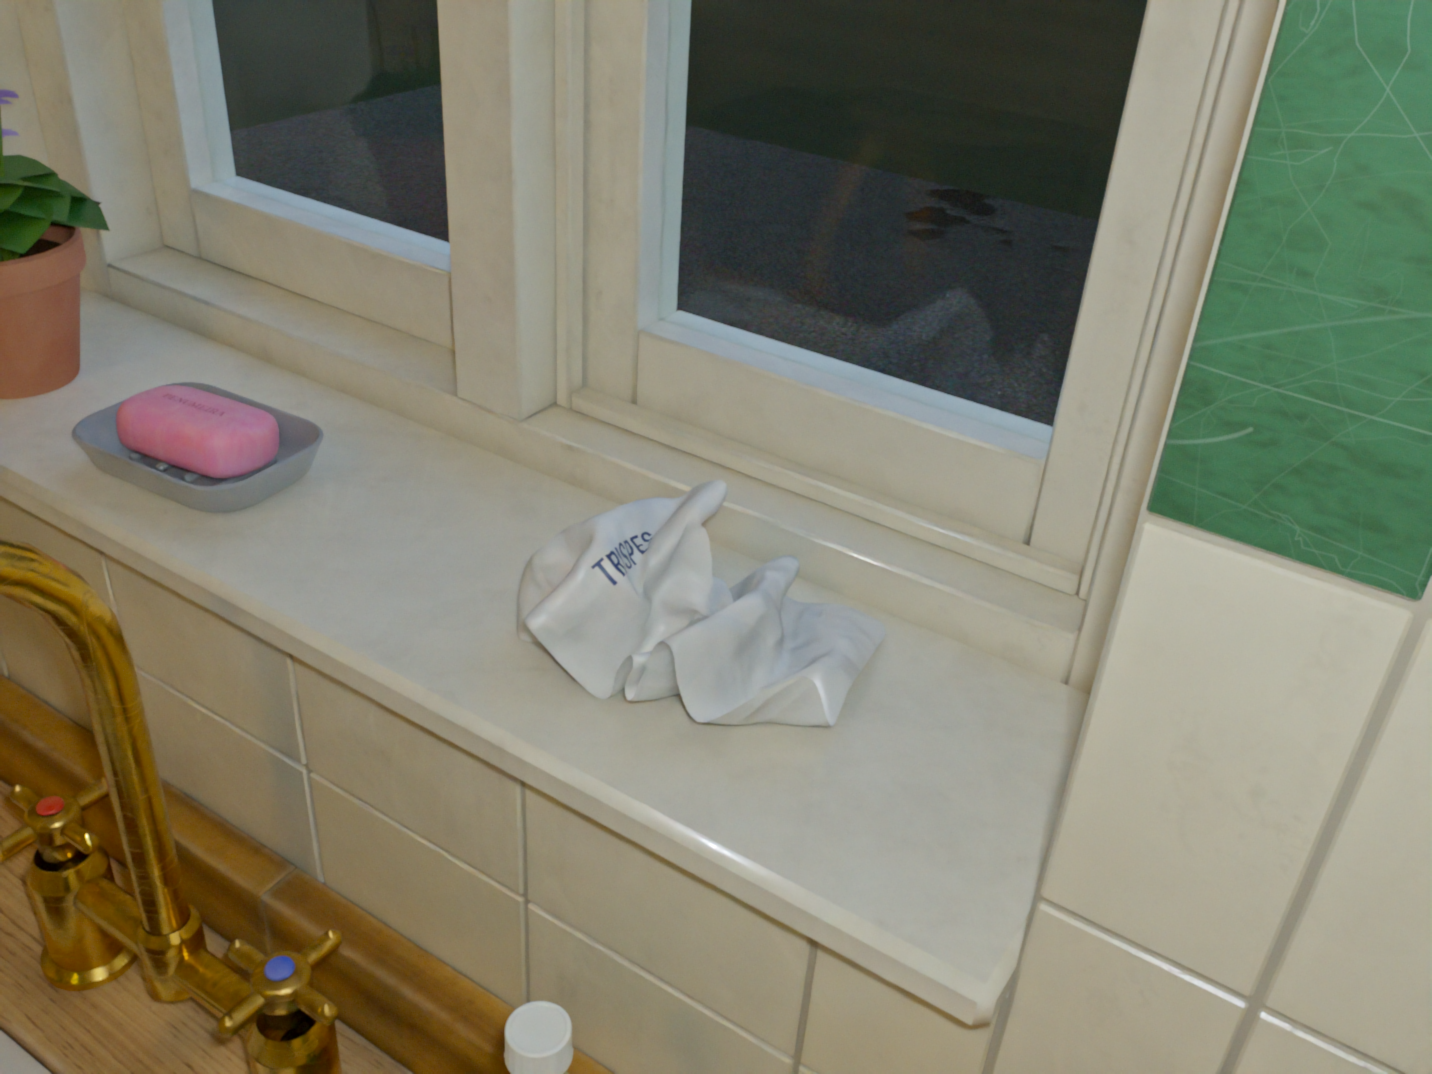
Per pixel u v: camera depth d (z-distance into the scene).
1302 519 0.334
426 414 0.777
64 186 0.749
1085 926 0.433
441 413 0.769
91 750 0.812
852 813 0.516
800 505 0.674
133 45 0.860
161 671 0.738
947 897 0.481
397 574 0.640
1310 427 0.323
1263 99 0.298
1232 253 0.316
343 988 0.710
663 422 0.719
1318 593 0.340
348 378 0.805
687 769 0.532
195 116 0.877
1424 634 0.329
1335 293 0.307
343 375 0.806
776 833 0.504
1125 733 0.392
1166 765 0.388
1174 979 0.421
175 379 0.807
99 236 0.895
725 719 0.539
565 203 0.687
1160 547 0.360
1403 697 0.339
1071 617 0.601
